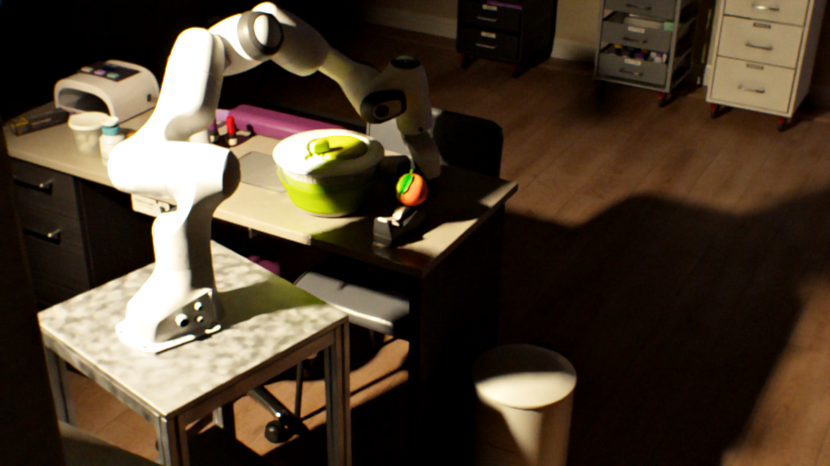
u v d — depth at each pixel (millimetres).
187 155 2017
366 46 5920
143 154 2024
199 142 2758
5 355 607
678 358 3340
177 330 2137
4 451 625
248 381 2080
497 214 2671
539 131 4904
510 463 2582
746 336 3453
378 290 2785
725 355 3358
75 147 2843
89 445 1573
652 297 3654
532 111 5115
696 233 4061
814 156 4697
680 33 5153
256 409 3091
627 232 4061
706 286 3722
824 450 2963
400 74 2440
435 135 2859
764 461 2919
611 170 4545
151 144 2032
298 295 2301
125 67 3065
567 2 5647
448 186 2664
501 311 3565
